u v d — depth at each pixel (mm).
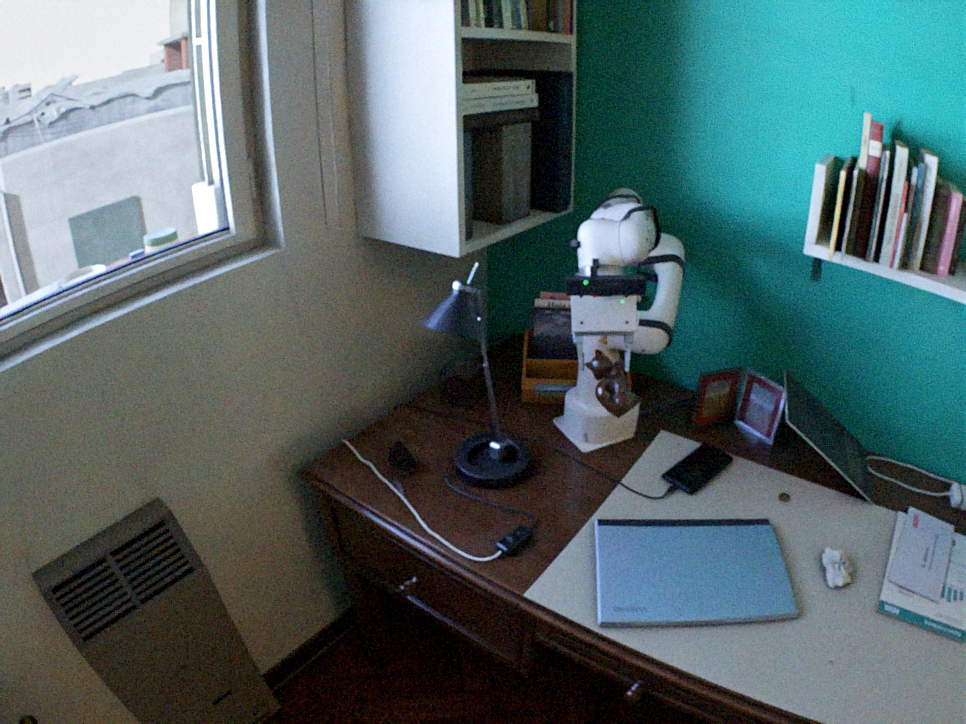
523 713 1348
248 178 1029
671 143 1192
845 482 1040
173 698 949
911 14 736
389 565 1106
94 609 802
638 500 1045
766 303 1200
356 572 1255
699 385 1178
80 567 812
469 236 1119
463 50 1306
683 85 1115
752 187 1118
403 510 1042
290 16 920
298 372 1218
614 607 812
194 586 953
